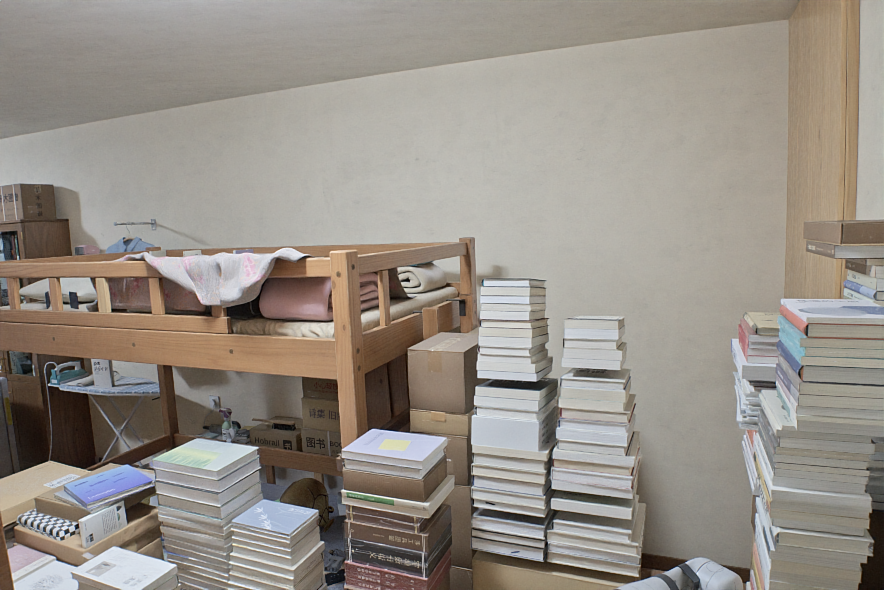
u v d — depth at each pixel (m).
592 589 1.492
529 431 1.541
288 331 1.837
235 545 1.652
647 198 2.712
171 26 2.245
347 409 1.736
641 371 2.822
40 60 2.555
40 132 4.249
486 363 1.617
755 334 1.208
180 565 1.750
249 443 3.542
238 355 1.883
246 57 2.715
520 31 2.504
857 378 0.880
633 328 2.811
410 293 2.526
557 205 2.875
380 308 1.940
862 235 1.046
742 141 2.530
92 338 2.148
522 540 1.551
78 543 1.631
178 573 1.757
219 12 2.131
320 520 2.718
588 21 2.397
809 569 0.977
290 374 1.812
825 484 0.952
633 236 2.758
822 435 0.934
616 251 2.796
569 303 2.914
